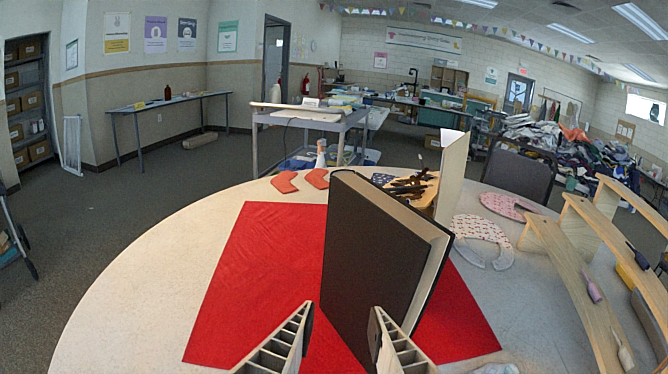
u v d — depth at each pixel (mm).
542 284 460
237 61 3903
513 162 1062
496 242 612
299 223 655
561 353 288
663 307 131
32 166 2693
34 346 631
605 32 2212
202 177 2674
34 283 975
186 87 3798
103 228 1666
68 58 2071
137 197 2168
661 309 131
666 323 105
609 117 4920
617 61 2979
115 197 2122
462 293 455
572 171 1208
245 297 427
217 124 4493
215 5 3593
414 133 5444
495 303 426
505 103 7145
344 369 318
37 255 1193
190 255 509
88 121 2299
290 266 512
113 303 354
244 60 3864
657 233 1943
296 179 902
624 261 256
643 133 3329
